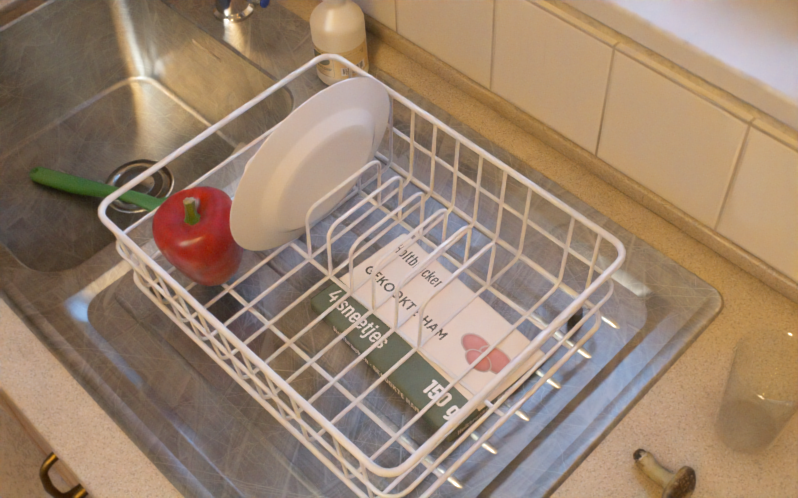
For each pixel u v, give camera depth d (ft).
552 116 3.497
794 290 3.093
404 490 2.517
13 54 4.204
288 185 2.836
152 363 3.071
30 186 4.296
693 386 2.953
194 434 2.906
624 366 2.994
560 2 3.161
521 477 2.777
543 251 3.306
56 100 4.487
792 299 3.124
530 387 2.982
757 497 2.725
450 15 3.579
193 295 3.231
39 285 3.247
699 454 2.813
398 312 3.095
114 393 2.982
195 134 4.467
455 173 3.196
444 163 3.223
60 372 3.043
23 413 2.962
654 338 3.054
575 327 2.811
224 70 4.116
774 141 2.817
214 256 2.965
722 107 2.886
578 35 3.153
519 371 2.950
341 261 3.303
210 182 3.514
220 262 3.008
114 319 3.179
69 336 3.117
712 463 2.794
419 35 3.796
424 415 2.885
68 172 4.342
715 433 2.853
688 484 2.657
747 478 2.761
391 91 3.207
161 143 4.437
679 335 3.054
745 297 3.150
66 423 2.930
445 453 2.577
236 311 3.187
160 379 3.034
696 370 2.987
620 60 3.081
